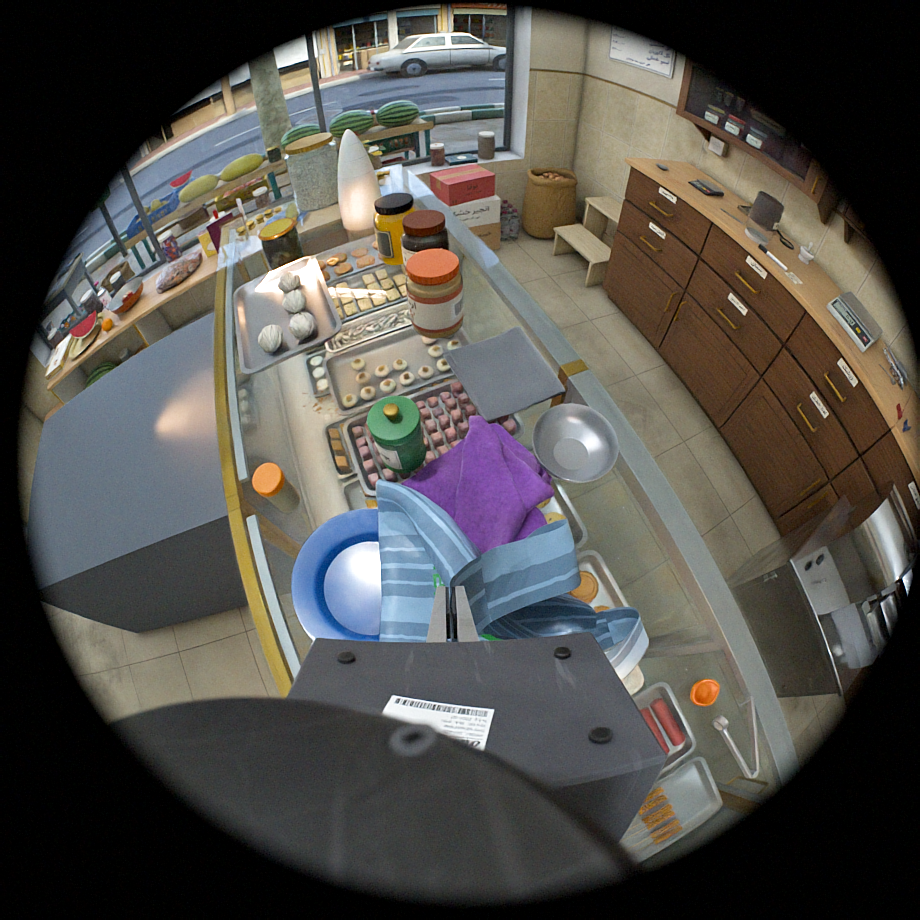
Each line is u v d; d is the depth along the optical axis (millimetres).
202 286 1903
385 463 563
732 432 1563
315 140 773
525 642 135
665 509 552
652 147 1577
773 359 1201
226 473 581
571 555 312
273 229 726
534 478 538
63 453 878
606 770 71
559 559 306
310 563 493
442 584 479
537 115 1826
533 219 2288
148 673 1175
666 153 1521
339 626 467
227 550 939
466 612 198
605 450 571
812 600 751
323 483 1144
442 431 916
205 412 930
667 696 624
